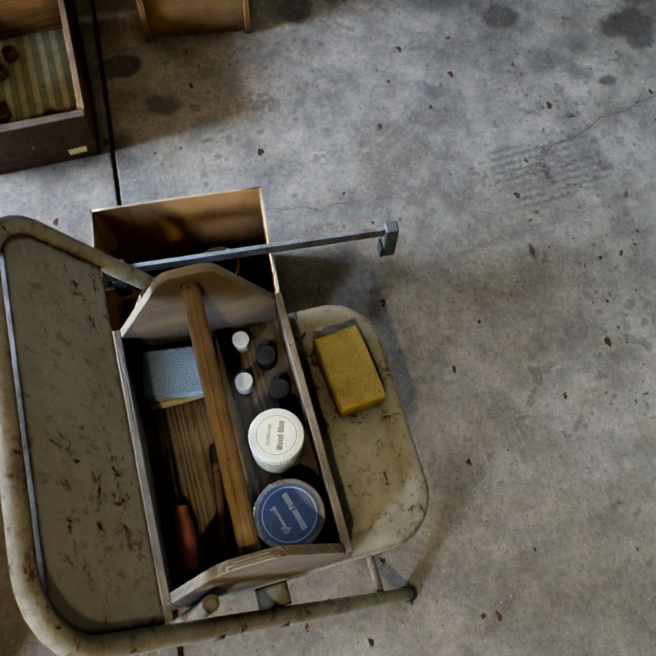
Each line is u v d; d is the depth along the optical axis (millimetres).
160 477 991
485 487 1468
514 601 1388
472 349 1580
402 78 1851
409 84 1845
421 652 1348
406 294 1623
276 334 1077
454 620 1371
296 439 953
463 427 1513
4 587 1362
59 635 625
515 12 1950
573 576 1410
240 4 1813
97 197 1686
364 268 1643
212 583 813
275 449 947
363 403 1018
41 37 1838
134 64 1835
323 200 1706
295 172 1733
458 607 1380
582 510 1458
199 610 840
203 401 1034
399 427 1041
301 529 926
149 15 1801
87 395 790
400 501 1004
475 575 1403
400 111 1812
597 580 1408
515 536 1434
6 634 1332
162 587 878
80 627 659
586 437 1515
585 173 1764
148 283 981
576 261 1671
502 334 1596
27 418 700
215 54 1857
